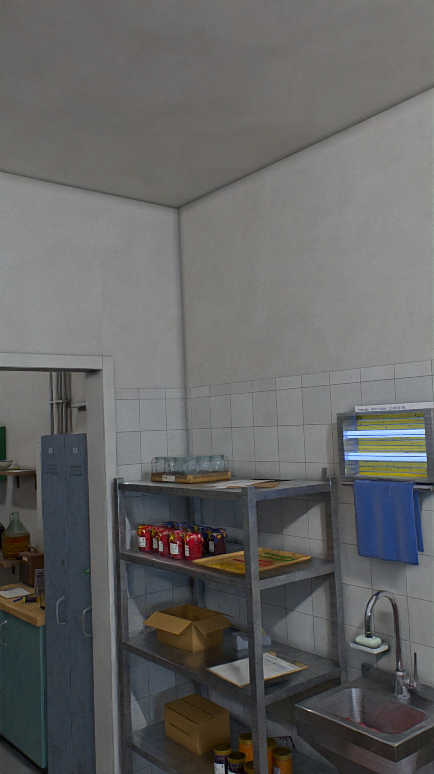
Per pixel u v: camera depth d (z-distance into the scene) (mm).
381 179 2447
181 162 2823
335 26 1908
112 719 3001
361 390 2511
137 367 3207
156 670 3161
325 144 2655
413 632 2340
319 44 1994
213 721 2816
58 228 3000
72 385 4304
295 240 2779
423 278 2311
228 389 3105
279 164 2852
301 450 2748
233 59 2053
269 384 2894
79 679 3278
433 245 2282
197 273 3292
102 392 3081
